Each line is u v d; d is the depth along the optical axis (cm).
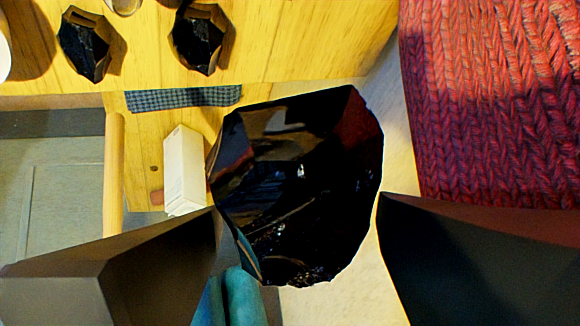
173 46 35.2
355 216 12.1
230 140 11.5
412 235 9.4
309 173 10.4
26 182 139.8
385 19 34.8
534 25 14.1
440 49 18.5
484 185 15.7
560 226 6.3
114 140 52.4
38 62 38.0
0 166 143.5
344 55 37.8
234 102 84.8
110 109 88.5
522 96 14.2
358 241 12.9
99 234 132.0
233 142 11.4
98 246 8.9
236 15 33.9
